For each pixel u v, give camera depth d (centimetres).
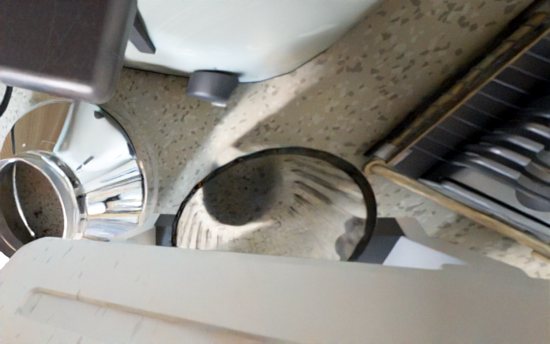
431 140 13.1
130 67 16.4
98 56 5.3
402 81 13.0
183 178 19.4
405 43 12.5
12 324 8.9
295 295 7.0
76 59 5.5
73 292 9.5
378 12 12.5
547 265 13.4
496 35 11.4
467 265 7.4
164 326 7.6
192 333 7.2
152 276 9.1
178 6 7.3
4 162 16.3
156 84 17.7
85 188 16.5
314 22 7.3
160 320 7.8
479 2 11.2
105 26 5.1
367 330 5.9
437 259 8.0
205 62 11.8
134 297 8.5
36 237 28.5
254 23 7.4
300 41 8.7
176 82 17.1
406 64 12.8
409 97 13.1
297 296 7.0
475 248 14.3
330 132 14.9
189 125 17.8
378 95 13.6
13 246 20.0
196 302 7.7
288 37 8.2
